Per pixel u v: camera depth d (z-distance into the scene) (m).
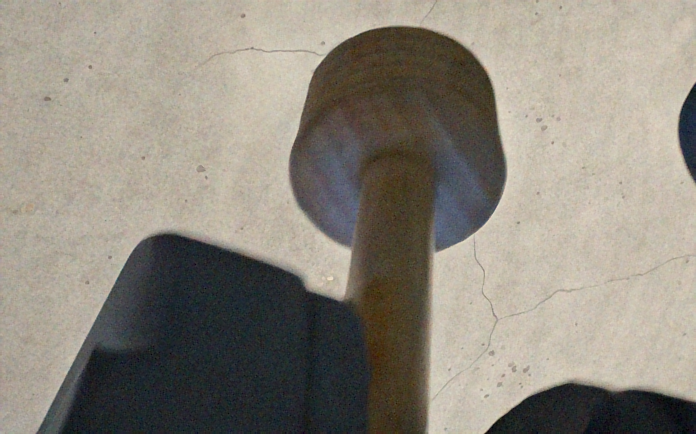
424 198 0.134
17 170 1.300
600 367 1.802
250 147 1.405
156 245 0.075
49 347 1.407
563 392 0.086
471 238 1.596
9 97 1.262
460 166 0.144
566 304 1.717
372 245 0.122
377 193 0.133
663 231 1.736
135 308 0.071
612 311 1.762
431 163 0.144
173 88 1.335
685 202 1.730
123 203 1.369
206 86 1.350
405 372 0.101
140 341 0.067
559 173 1.611
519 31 1.490
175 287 0.070
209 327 0.067
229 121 1.380
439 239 0.148
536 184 1.603
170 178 1.380
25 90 1.266
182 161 1.377
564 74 1.546
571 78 1.553
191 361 0.064
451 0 1.432
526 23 1.489
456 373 1.686
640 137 1.643
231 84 1.362
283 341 0.068
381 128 0.143
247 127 1.393
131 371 0.062
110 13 1.269
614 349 1.798
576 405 0.083
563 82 1.551
